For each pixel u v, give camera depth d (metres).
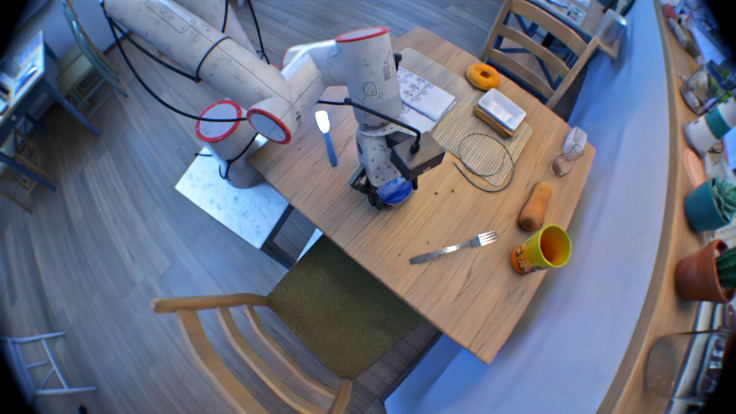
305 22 1.944
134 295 1.185
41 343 0.977
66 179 1.428
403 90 0.711
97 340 1.061
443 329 0.523
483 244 0.584
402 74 0.732
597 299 0.392
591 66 1.754
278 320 1.197
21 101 0.864
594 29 0.986
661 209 0.336
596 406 0.229
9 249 1.181
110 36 1.870
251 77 0.362
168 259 1.271
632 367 0.215
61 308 1.093
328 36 1.871
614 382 0.226
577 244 0.603
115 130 1.579
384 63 0.380
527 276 0.561
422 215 0.607
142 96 1.691
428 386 0.803
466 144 0.672
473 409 0.487
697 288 0.204
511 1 0.795
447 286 0.554
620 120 0.722
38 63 0.916
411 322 0.798
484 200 0.623
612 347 0.280
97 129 1.590
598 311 0.367
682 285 0.233
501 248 0.583
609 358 0.271
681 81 0.436
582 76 1.877
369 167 0.487
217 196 0.737
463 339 0.515
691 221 0.274
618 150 0.641
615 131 0.727
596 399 0.238
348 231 0.592
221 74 0.350
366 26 1.924
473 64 0.742
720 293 0.167
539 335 0.496
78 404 0.883
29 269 1.151
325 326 0.788
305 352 1.150
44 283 1.133
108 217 1.337
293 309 0.801
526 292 0.548
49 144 1.556
